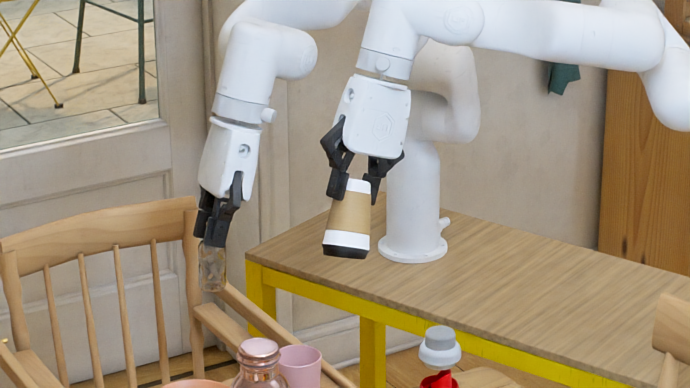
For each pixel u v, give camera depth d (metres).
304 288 2.764
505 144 3.970
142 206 2.454
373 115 2.104
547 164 4.068
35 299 3.693
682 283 2.689
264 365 1.850
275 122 3.561
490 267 2.758
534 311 2.596
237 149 2.138
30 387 2.211
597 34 2.107
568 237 4.194
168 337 3.909
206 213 2.202
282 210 3.650
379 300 2.659
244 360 1.853
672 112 2.147
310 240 2.872
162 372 2.537
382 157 2.137
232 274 3.843
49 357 3.746
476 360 3.927
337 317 3.867
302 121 3.624
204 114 3.755
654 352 2.456
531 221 4.104
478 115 2.689
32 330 3.698
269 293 2.852
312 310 3.819
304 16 2.318
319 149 3.674
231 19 2.222
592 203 4.200
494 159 3.967
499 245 2.845
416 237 2.774
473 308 2.609
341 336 3.870
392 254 2.789
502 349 2.527
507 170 4.002
